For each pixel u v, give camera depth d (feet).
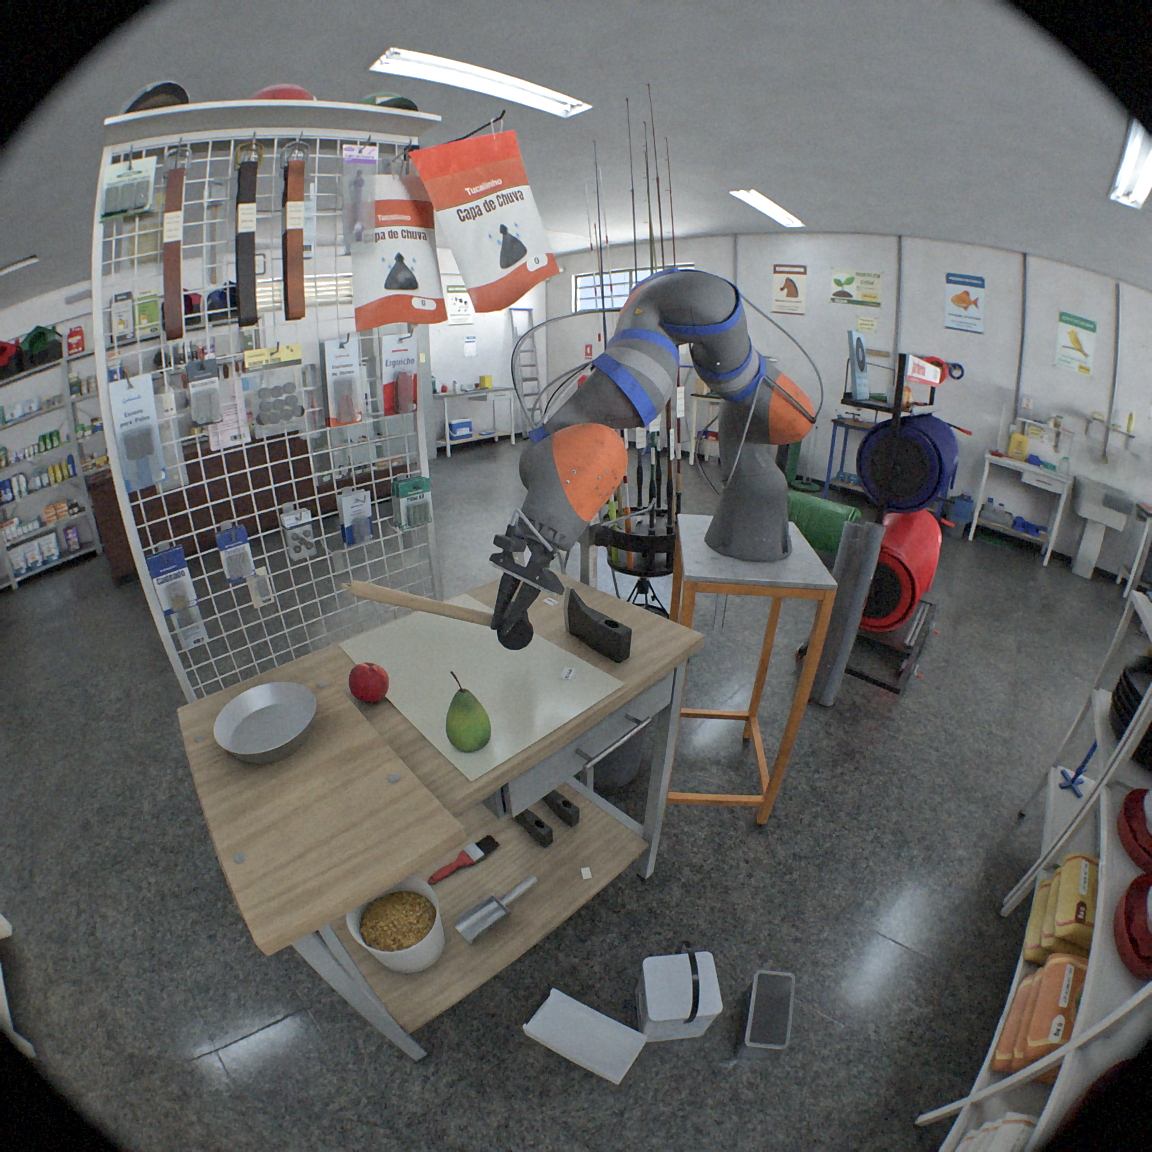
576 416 2.708
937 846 4.322
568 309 23.656
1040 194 5.538
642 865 4.347
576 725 2.504
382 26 3.577
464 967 3.037
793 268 15.474
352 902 1.488
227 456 11.616
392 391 3.555
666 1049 2.882
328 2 2.672
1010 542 13.203
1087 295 8.435
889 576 6.240
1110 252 6.073
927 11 2.060
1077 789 3.576
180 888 3.706
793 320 16.332
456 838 1.788
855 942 3.535
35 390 9.667
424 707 2.581
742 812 5.140
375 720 2.476
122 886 3.465
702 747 6.115
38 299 8.290
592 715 2.580
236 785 1.855
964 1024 2.444
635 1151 2.085
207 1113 1.695
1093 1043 0.827
